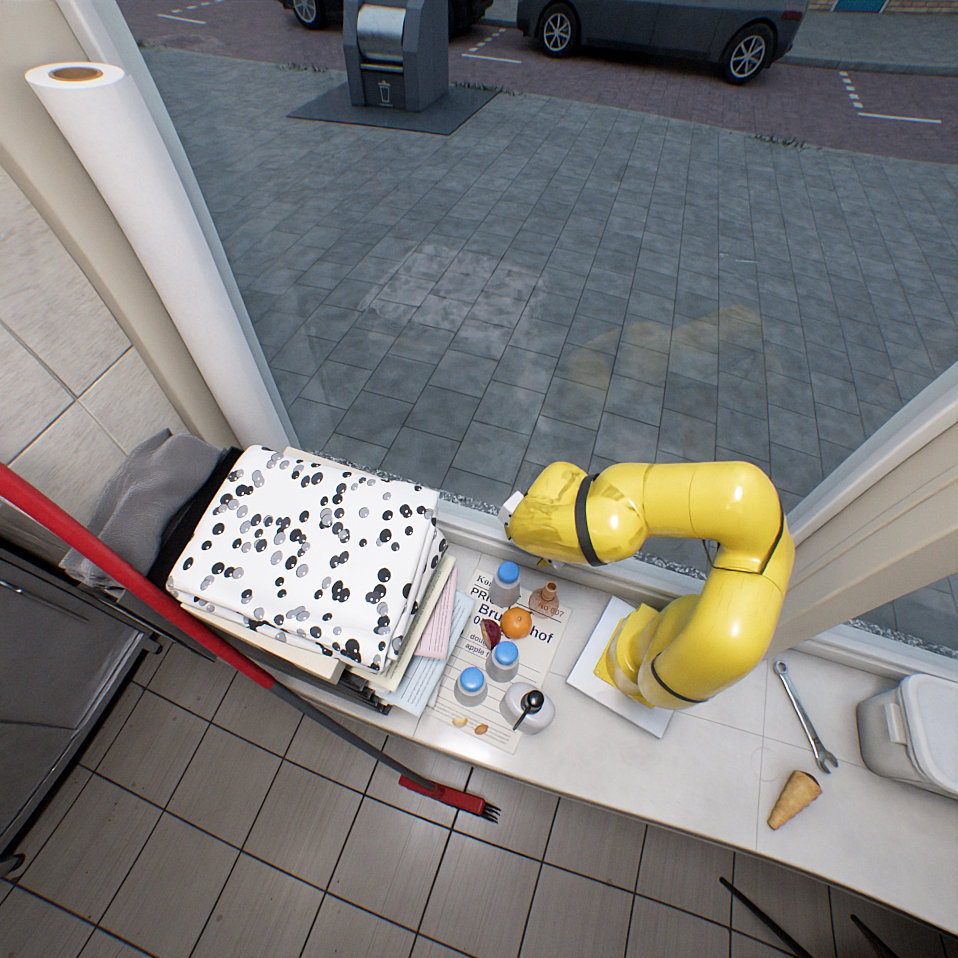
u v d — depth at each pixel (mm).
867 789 754
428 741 793
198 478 651
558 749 791
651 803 744
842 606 547
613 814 1411
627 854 1349
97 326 513
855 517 531
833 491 559
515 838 1371
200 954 1185
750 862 1336
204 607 532
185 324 560
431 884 1296
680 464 479
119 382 567
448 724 809
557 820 1401
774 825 715
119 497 587
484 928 1240
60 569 1178
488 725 810
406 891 1284
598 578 918
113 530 559
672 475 469
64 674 1229
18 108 374
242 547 559
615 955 1213
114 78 372
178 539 657
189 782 1407
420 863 1325
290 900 1257
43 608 1118
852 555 517
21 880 1257
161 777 1409
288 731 1514
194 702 1543
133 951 1185
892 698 740
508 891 1292
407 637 639
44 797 1361
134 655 1454
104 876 1265
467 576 960
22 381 453
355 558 554
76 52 399
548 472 590
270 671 843
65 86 355
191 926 1214
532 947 1219
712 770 772
